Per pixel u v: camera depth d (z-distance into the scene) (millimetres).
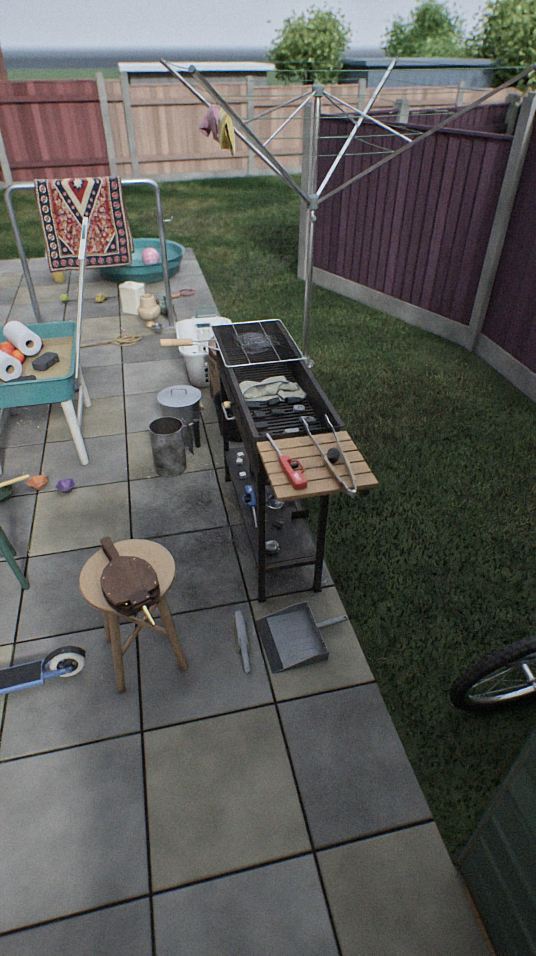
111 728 1854
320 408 1959
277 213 7503
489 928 1387
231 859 1556
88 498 2793
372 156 4244
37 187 3687
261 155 3331
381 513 2699
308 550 2233
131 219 7256
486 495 2791
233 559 2462
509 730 1848
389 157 2955
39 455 3087
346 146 3433
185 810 1656
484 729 1851
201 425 3327
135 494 2819
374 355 4076
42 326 3184
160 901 1479
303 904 1474
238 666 2038
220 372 2436
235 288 5134
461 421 3362
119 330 4438
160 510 2722
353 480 1535
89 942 1413
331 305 4858
